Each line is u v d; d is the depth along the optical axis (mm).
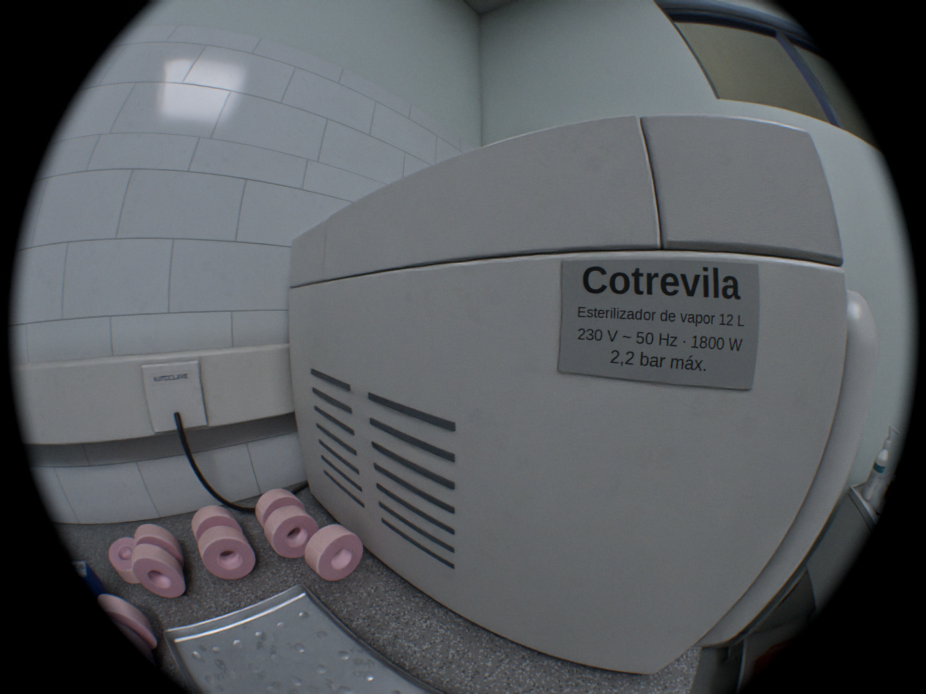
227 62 183
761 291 66
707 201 77
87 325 112
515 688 89
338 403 249
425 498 183
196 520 168
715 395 81
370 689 78
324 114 369
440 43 573
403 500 200
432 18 522
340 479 270
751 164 59
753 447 67
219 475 276
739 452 71
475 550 158
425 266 173
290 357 334
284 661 78
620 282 105
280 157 328
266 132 296
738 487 68
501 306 141
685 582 73
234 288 308
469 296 152
